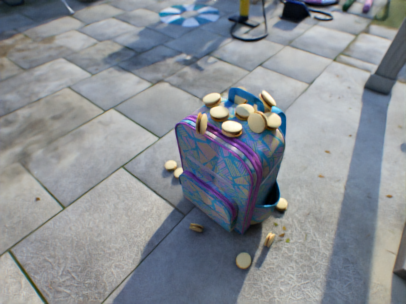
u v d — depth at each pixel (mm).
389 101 1288
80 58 1537
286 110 1218
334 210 842
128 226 788
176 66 1493
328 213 834
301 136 1091
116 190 880
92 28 1860
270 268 709
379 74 1290
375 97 1310
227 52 1634
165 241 757
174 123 1134
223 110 540
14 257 720
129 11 2130
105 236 764
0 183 890
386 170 968
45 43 1671
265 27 1863
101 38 1743
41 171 931
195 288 670
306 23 2021
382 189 906
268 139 527
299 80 1416
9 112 1168
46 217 804
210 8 2203
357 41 1796
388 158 1012
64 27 1862
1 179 902
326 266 716
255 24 1929
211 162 570
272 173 608
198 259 722
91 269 698
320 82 1402
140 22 1960
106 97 1262
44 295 652
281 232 784
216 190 628
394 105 1265
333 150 1037
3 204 833
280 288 674
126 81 1368
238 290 669
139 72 1437
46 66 1462
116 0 2320
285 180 925
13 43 1660
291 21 2041
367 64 1559
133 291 662
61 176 917
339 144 1062
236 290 669
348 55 1639
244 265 695
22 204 834
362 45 1751
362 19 2107
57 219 800
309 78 1429
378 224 810
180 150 666
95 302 643
